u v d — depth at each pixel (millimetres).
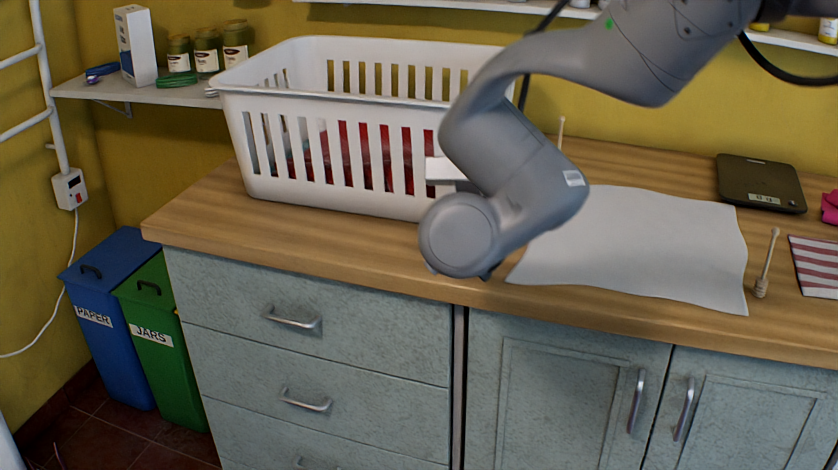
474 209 569
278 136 1102
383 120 1021
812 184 1237
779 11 407
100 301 1738
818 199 1180
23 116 1646
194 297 1198
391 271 991
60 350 1909
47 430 1849
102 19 1725
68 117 1815
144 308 1674
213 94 1466
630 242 1052
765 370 873
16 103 1612
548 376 1006
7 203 1641
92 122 1916
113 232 2089
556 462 1087
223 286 1156
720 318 874
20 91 1617
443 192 1059
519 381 1029
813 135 1252
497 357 1021
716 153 1349
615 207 1155
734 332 846
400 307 1039
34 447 1780
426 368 1081
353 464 1271
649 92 466
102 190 2010
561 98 1414
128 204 2028
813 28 1155
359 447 1239
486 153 566
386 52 1314
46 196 1783
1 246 1639
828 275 949
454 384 1104
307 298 1098
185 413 1858
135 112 1839
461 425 1147
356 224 1114
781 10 406
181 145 1835
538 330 972
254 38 1595
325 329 1117
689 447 977
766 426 914
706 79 1286
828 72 1182
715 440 958
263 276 1109
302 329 1137
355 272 1008
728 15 410
